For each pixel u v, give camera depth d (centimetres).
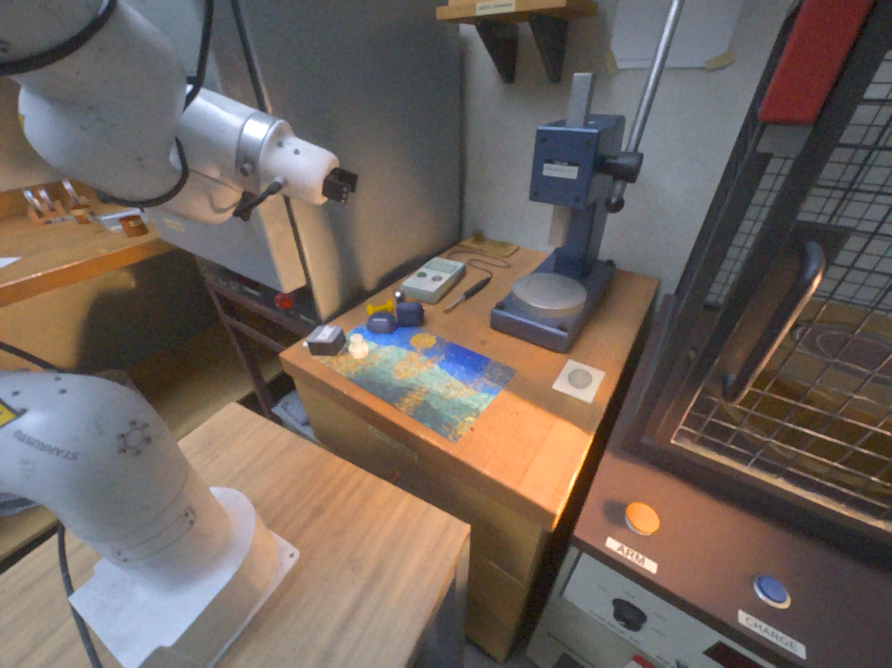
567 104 79.7
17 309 127.3
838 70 21.0
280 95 53.1
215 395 140.9
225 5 44.5
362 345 62.3
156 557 28.0
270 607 36.4
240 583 33.3
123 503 24.3
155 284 160.3
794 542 38.7
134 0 48.1
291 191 35.0
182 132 31.9
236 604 33.5
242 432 54.6
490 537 53.1
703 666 45.0
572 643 64.5
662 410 54.2
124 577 32.2
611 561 38.4
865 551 36.7
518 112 86.3
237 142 32.6
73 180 126.5
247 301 91.2
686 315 35.5
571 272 74.9
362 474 48.5
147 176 26.9
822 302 56.3
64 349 141.6
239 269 71.3
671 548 38.6
